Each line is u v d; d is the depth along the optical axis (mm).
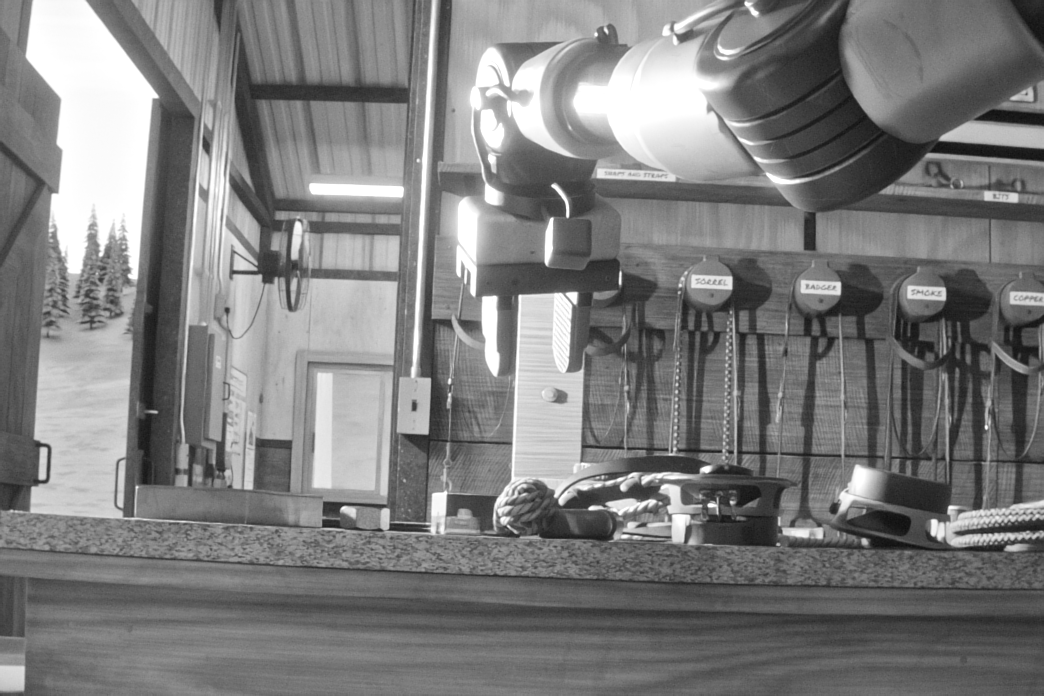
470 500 1217
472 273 1039
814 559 1080
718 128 765
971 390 3303
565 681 1090
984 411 3299
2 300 3956
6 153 3981
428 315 3304
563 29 3371
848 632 1095
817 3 702
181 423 7240
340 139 9288
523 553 1079
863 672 1093
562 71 941
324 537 1078
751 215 3335
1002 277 3305
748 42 716
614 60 908
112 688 1086
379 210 9914
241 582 1076
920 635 1096
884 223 3337
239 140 8869
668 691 1090
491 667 1091
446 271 3293
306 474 9775
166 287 7187
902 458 3323
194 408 7353
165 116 7295
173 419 7130
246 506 1133
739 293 3295
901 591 1080
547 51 959
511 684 1090
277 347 9829
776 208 3337
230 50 7810
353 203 9917
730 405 3296
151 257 7319
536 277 1043
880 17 678
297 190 9832
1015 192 3347
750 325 3289
